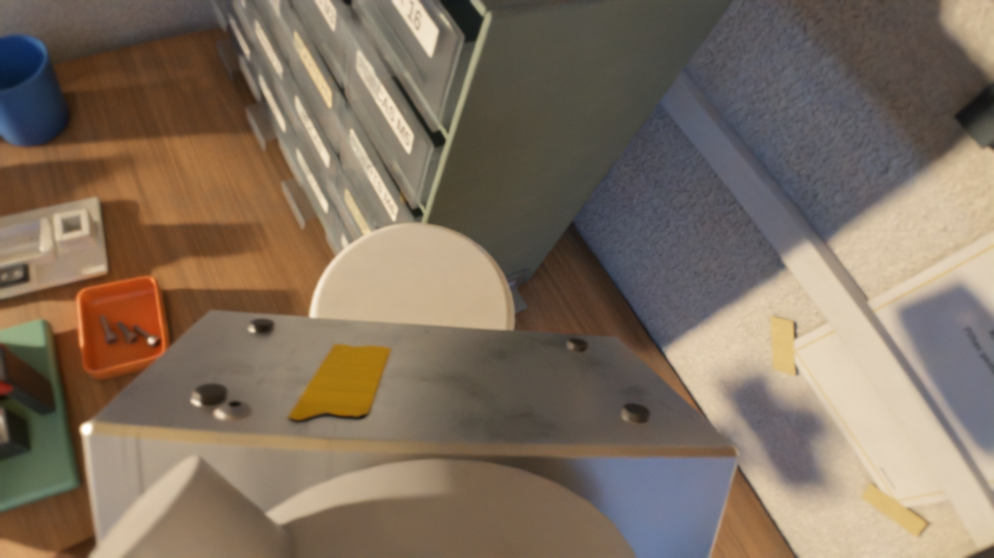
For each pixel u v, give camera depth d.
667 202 0.472
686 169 0.443
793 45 0.334
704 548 0.109
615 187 0.519
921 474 0.350
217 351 0.120
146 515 0.055
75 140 0.469
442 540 0.060
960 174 0.279
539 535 0.065
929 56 0.271
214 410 0.095
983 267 0.280
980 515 0.308
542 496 0.074
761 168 0.380
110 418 0.087
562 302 0.536
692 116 0.401
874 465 0.381
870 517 0.401
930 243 0.305
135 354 0.402
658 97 0.321
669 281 0.504
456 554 0.058
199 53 0.553
